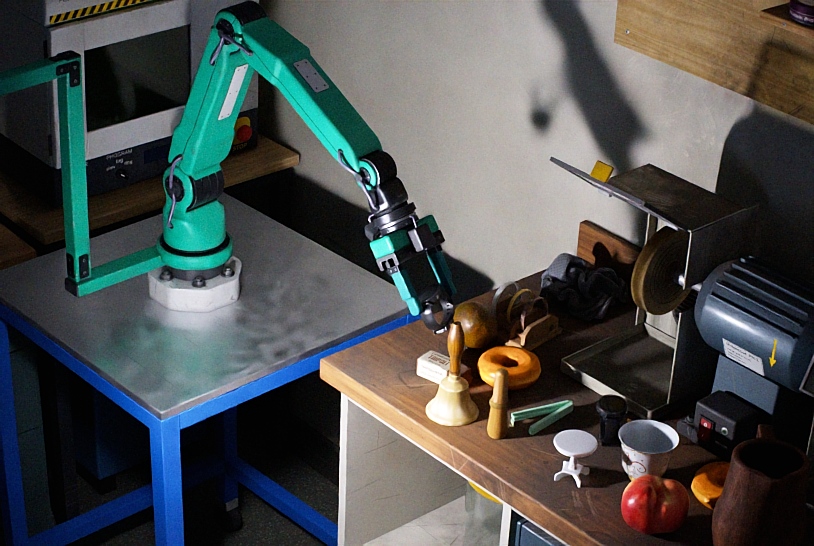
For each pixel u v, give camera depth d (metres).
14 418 3.199
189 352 2.858
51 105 3.255
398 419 2.611
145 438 3.882
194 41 3.419
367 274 3.130
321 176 3.671
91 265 3.118
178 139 2.862
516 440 2.545
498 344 2.795
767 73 2.615
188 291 2.961
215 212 2.972
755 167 2.721
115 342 2.877
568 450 2.412
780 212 2.707
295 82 2.641
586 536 2.342
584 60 2.953
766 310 2.405
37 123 3.320
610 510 2.394
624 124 2.924
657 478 2.336
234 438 3.666
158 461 2.747
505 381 2.500
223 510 3.756
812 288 2.419
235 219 3.309
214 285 2.975
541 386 2.684
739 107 2.710
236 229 3.271
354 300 3.041
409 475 2.983
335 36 3.487
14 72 2.618
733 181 2.767
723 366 2.507
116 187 3.458
